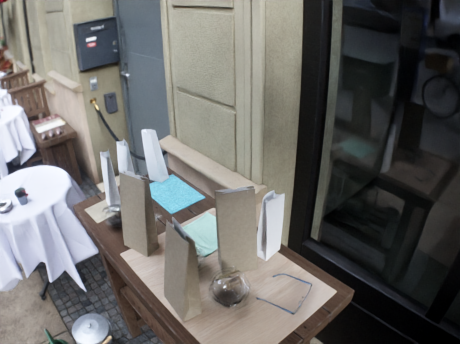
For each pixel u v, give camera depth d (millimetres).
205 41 1352
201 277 1137
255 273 1147
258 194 1399
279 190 1531
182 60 1521
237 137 1430
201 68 1436
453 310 1622
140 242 1211
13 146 3089
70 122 3408
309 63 1279
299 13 1198
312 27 1202
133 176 1162
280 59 1226
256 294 1068
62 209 1864
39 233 1740
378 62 2208
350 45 1903
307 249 1660
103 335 1675
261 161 1372
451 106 2200
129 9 2593
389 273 1945
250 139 1369
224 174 1517
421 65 2280
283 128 1385
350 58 1951
